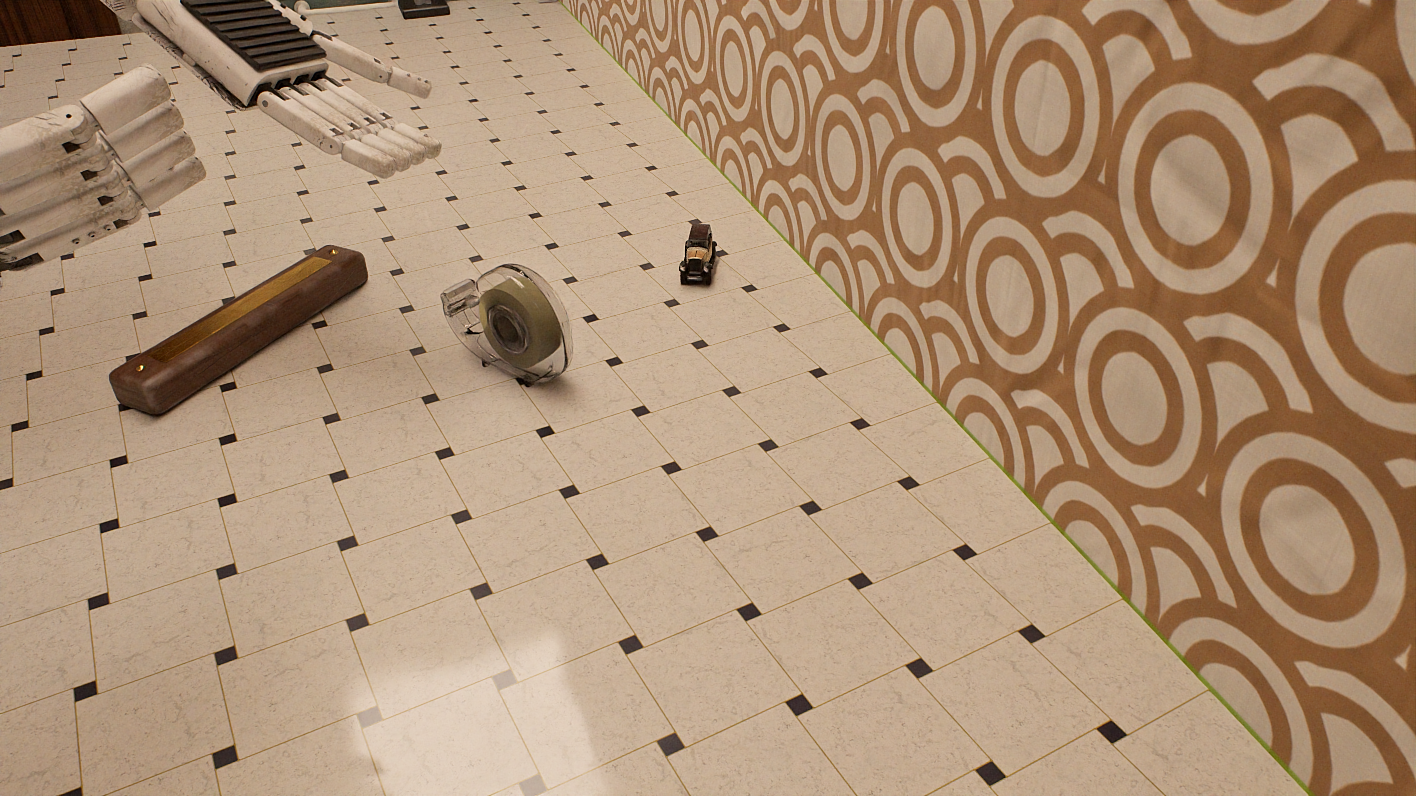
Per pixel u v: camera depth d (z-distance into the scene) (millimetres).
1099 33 462
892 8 623
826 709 477
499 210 909
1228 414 437
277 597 538
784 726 470
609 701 482
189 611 531
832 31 701
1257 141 394
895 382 689
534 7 1430
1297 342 396
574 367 708
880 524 577
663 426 653
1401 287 352
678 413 664
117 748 464
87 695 488
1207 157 419
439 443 641
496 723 473
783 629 516
